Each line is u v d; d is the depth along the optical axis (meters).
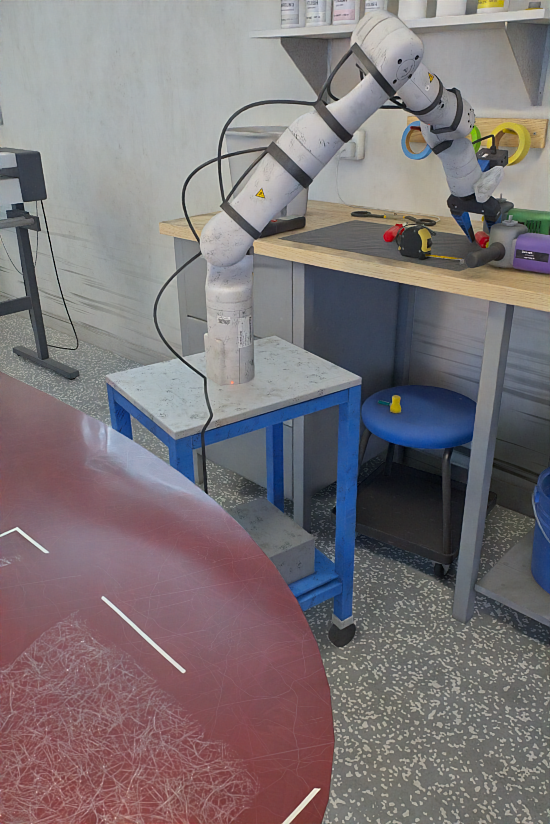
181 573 0.647
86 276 3.601
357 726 1.540
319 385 1.415
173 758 0.482
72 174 3.392
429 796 1.394
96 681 0.536
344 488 1.548
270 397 1.364
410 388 2.071
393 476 2.305
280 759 0.484
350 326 2.089
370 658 1.716
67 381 3.308
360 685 1.641
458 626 1.812
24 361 3.549
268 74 2.409
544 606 1.703
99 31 2.928
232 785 0.467
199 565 0.658
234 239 1.284
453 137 1.435
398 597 1.913
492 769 1.446
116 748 0.487
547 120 1.837
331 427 2.166
